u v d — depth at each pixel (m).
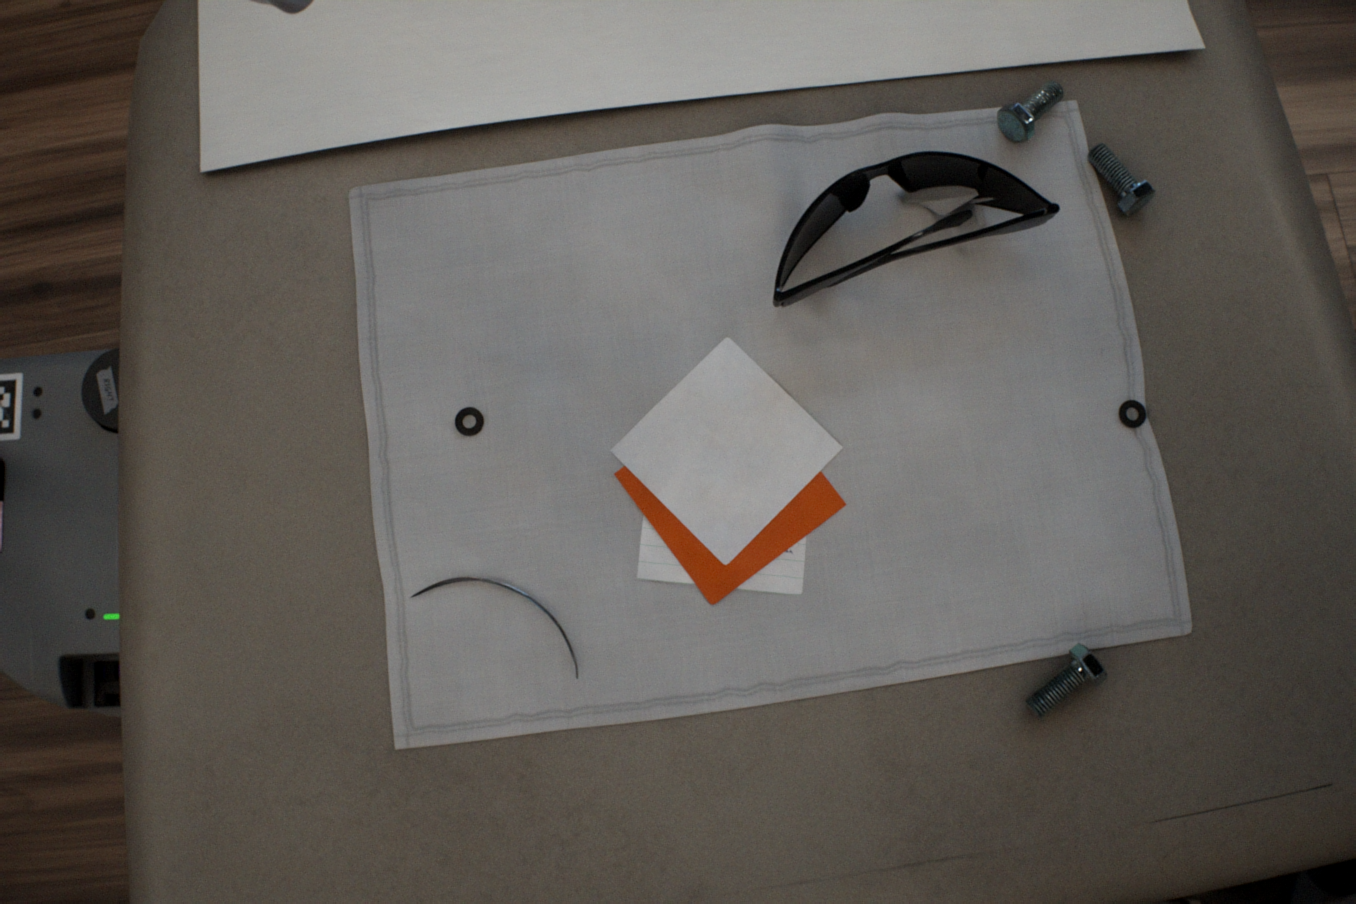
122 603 0.586
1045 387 0.589
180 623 0.568
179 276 0.599
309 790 0.554
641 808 0.554
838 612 0.569
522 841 0.552
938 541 0.575
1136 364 0.592
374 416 0.583
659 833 0.553
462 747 0.557
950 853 0.553
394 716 0.558
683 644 0.566
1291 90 1.260
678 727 0.560
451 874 0.549
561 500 0.577
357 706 0.560
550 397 0.583
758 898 0.550
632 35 0.620
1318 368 0.597
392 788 0.554
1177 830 0.556
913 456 0.582
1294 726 0.564
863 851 0.553
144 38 0.637
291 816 0.552
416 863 0.549
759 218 0.597
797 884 0.550
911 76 0.617
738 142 0.606
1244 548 0.578
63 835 1.108
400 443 0.581
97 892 1.099
